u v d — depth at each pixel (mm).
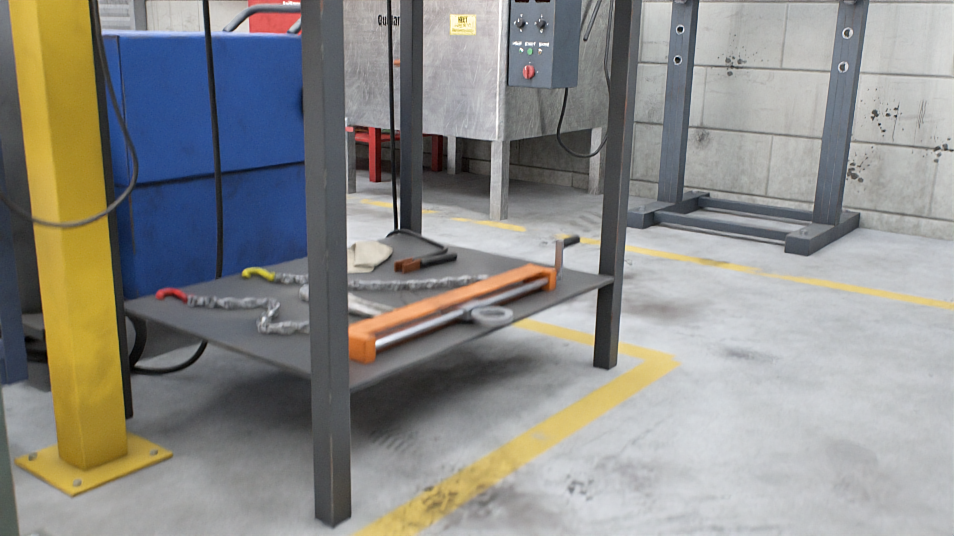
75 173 1354
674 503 1416
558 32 3141
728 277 2715
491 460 1543
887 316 2374
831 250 3078
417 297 1728
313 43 1149
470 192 3994
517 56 3226
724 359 2039
